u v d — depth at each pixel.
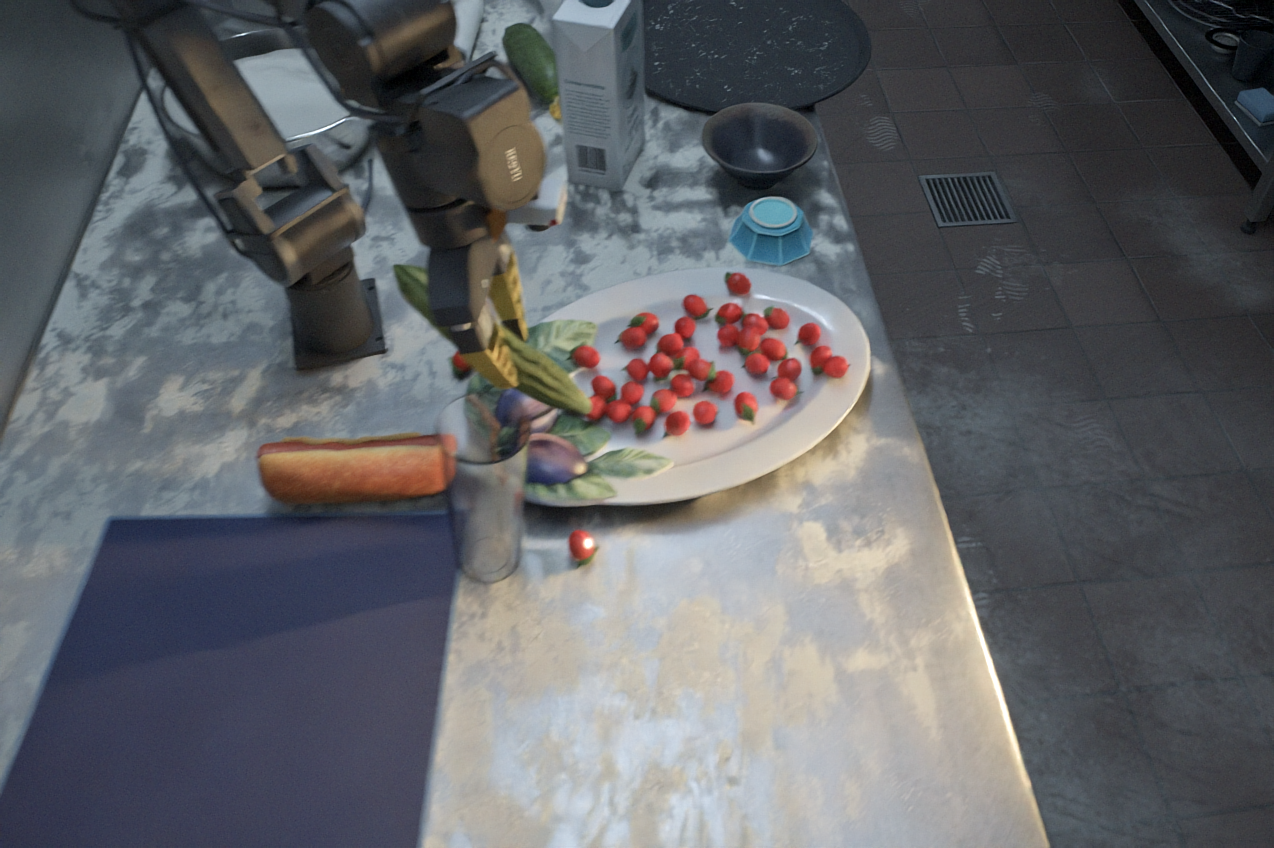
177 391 0.941
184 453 0.897
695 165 1.189
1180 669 1.796
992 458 2.082
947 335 2.302
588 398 0.911
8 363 0.923
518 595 0.821
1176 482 2.061
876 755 0.749
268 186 1.126
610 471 0.872
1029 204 2.614
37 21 1.017
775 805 0.722
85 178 1.090
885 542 0.868
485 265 0.755
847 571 0.847
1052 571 1.915
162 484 0.876
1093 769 1.676
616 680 0.778
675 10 1.407
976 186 2.655
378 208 1.118
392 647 0.783
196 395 0.940
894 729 0.762
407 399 0.947
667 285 1.022
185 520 0.848
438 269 0.732
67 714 0.739
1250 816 1.635
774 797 0.726
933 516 0.887
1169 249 2.521
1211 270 2.478
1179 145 2.807
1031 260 2.476
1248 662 1.811
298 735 0.736
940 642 0.809
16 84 0.971
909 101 2.890
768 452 0.892
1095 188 2.668
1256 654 1.821
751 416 0.918
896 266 2.444
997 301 2.380
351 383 0.956
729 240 1.103
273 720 0.743
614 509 0.878
